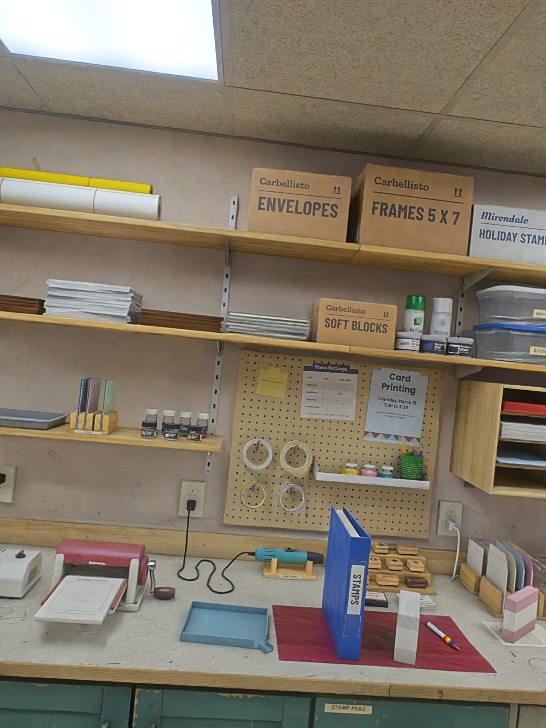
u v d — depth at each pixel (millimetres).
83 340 1800
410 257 1635
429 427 1865
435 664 1283
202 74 1430
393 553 1816
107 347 1805
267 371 1822
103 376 1806
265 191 1601
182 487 1809
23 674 1137
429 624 1464
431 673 1246
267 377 1822
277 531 1855
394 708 1210
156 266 1812
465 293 1874
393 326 1639
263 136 1787
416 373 1857
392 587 1688
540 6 1045
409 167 1867
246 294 1835
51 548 1764
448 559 1867
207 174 1819
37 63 1448
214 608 1443
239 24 1195
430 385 1862
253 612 1443
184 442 1612
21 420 1573
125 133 1799
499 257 1650
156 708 1173
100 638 1257
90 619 1200
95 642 1239
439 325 1767
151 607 1431
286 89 1462
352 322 1630
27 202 1559
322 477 1745
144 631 1307
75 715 1168
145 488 1821
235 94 1517
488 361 1635
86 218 1547
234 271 1831
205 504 1836
